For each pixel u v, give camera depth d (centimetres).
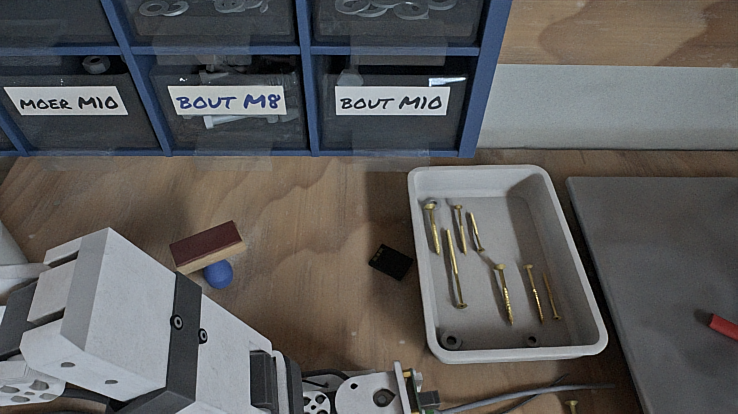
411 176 50.5
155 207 52.0
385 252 48.2
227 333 24.9
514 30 45.7
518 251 48.6
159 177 54.7
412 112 31.6
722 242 44.8
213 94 30.3
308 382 37.9
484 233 50.0
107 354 16.9
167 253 48.3
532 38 46.3
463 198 52.9
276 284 46.3
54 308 16.8
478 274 46.9
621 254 43.8
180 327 21.1
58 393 18.2
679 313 40.1
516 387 40.4
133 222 50.7
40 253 48.1
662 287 41.7
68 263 17.9
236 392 23.8
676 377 36.7
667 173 56.1
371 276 47.0
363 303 45.1
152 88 30.7
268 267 47.5
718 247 44.4
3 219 50.7
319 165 56.2
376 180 54.8
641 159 57.5
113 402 20.1
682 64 48.6
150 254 48.2
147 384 18.7
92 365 16.8
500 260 47.9
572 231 50.6
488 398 39.4
